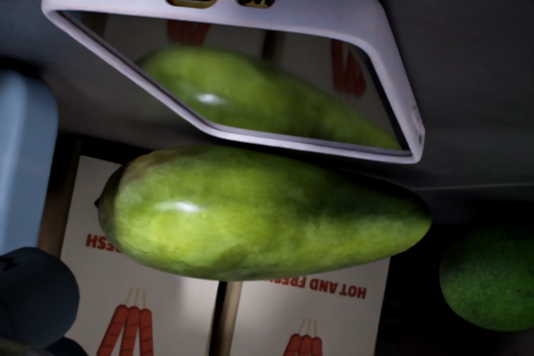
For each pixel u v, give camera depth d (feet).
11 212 1.114
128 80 1.153
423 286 2.140
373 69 0.766
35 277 0.491
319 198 1.422
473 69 0.844
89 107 1.389
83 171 1.677
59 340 0.559
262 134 1.151
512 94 0.903
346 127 1.019
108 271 1.698
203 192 1.357
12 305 0.472
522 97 0.907
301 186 1.418
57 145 1.783
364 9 0.676
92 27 0.786
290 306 1.866
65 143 1.742
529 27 0.703
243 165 1.399
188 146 1.444
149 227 1.369
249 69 0.840
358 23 0.673
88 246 1.681
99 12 0.737
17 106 1.123
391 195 1.490
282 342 1.858
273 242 1.390
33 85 1.152
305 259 1.441
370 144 1.092
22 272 0.489
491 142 1.138
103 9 0.703
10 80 1.135
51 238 1.686
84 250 1.678
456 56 0.814
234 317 1.829
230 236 1.365
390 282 2.250
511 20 0.696
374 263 1.938
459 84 0.904
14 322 0.471
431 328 2.083
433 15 0.719
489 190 1.500
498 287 1.573
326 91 0.871
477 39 0.757
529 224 1.595
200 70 0.876
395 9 0.722
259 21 0.676
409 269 2.199
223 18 0.682
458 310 1.635
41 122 1.146
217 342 1.839
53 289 0.495
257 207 1.366
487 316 1.602
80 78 1.190
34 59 1.123
